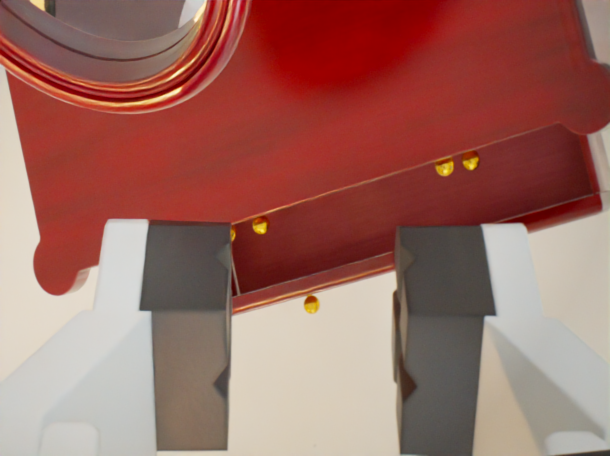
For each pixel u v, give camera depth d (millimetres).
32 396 151
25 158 232
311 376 291
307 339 291
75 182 227
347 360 287
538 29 192
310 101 208
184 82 182
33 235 323
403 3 201
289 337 293
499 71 195
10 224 325
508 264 167
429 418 168
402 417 168
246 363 298
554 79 191
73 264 228
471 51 196
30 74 187
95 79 185
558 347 155
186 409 169
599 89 188
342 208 246
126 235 174
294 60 209
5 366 327
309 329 291
